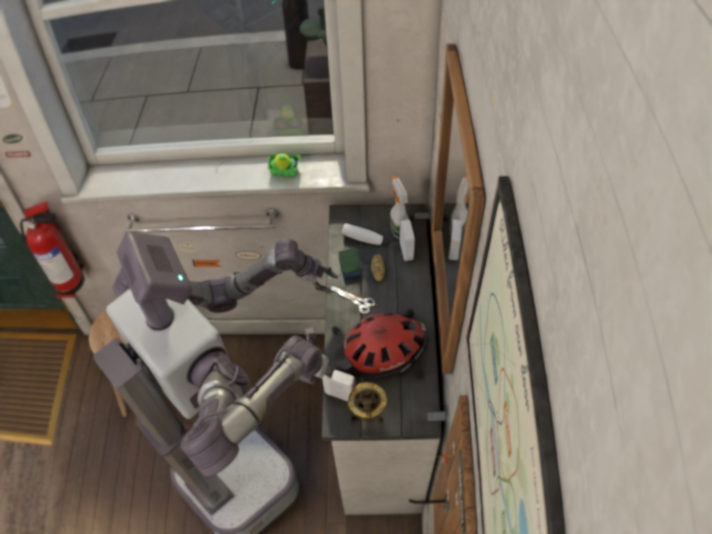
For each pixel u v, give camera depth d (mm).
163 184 2369
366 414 1817
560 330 714
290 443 2851
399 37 1844
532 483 767
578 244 644
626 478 493
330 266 2240
